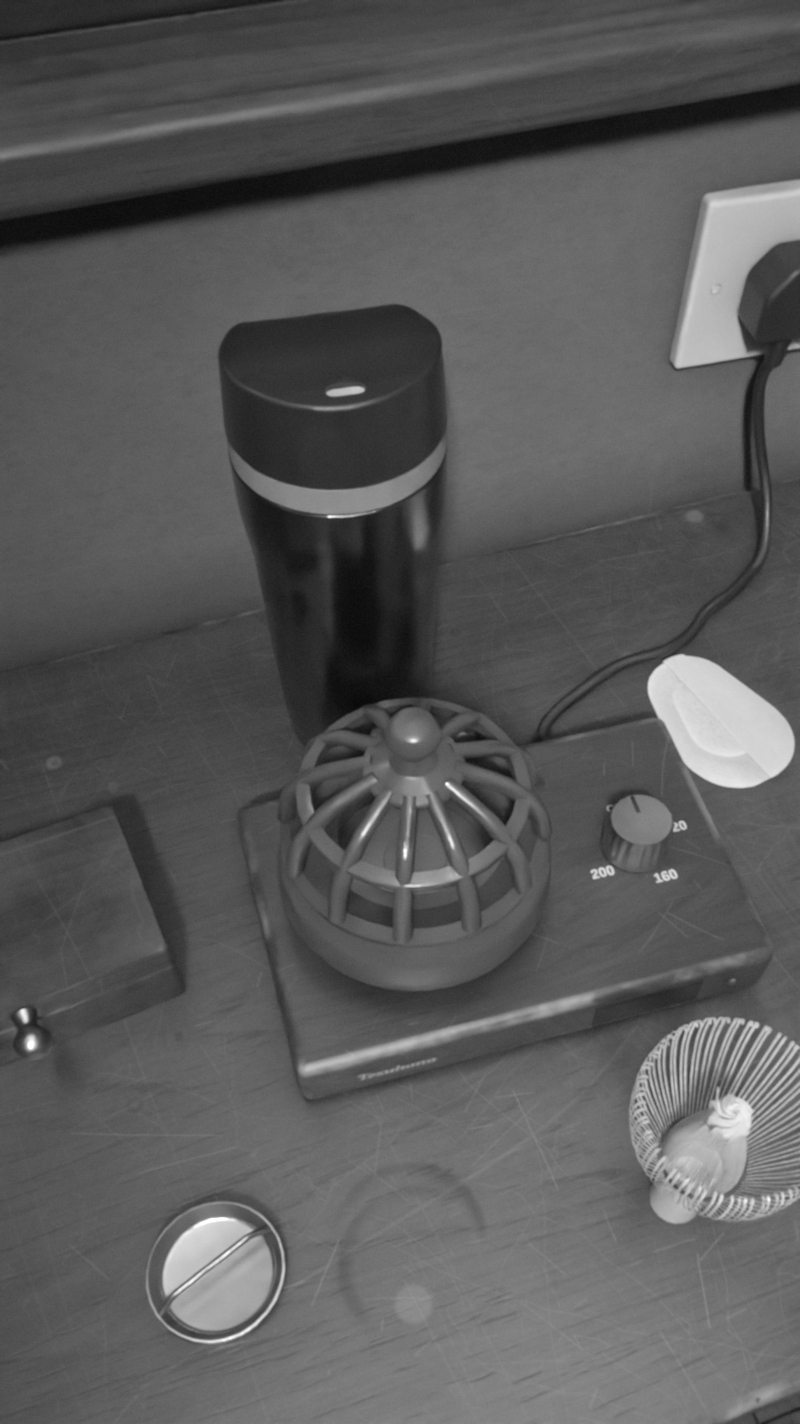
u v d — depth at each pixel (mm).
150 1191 454
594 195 498
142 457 528
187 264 462
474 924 411
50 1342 424
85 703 580
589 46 417
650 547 645
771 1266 443
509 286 520
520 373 562
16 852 486
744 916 483
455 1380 420
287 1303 433
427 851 462
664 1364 424
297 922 441
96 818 495
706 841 502
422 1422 413
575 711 583
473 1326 430
